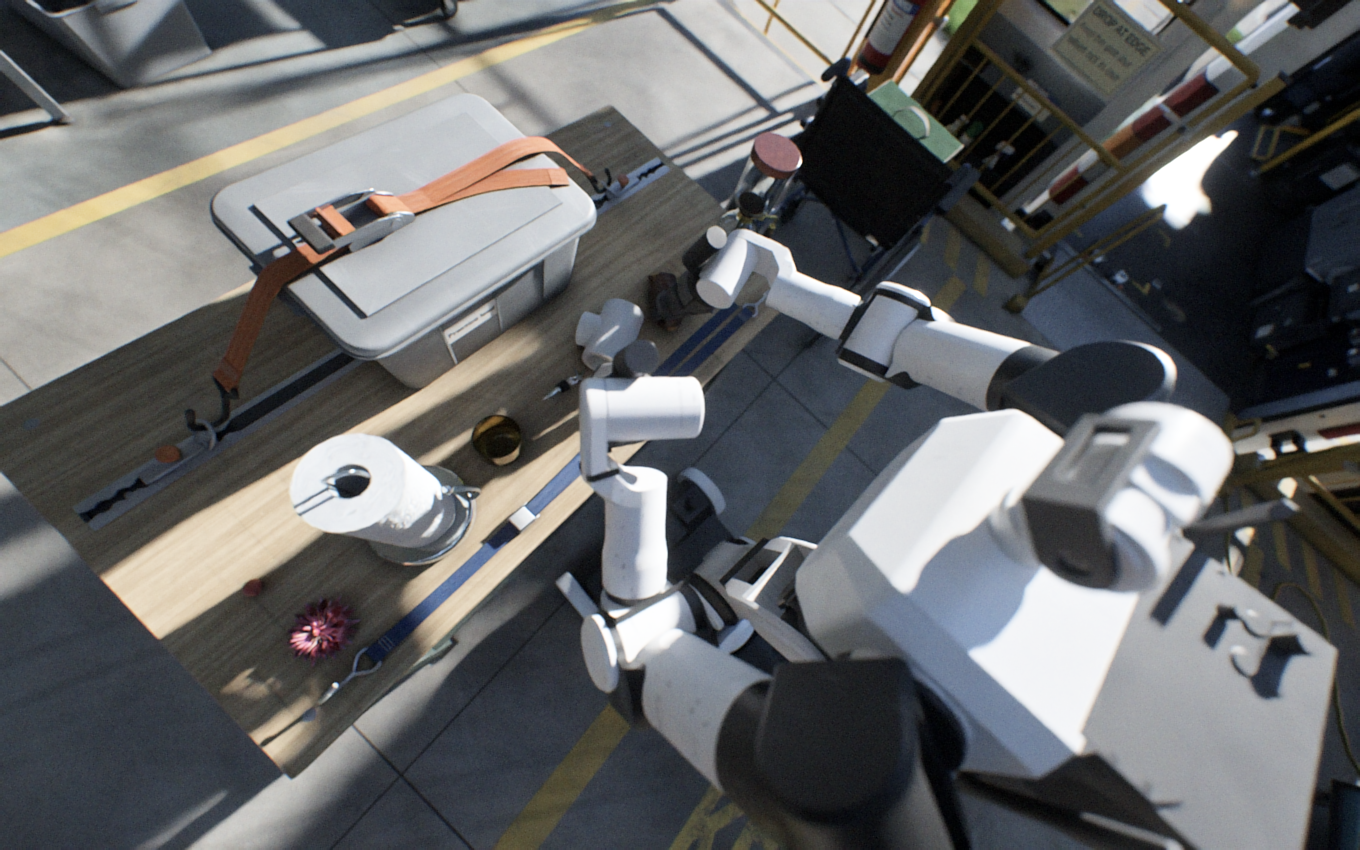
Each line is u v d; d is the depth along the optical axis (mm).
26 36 1650
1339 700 2210
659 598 501
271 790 1177
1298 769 287
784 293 699
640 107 2321
